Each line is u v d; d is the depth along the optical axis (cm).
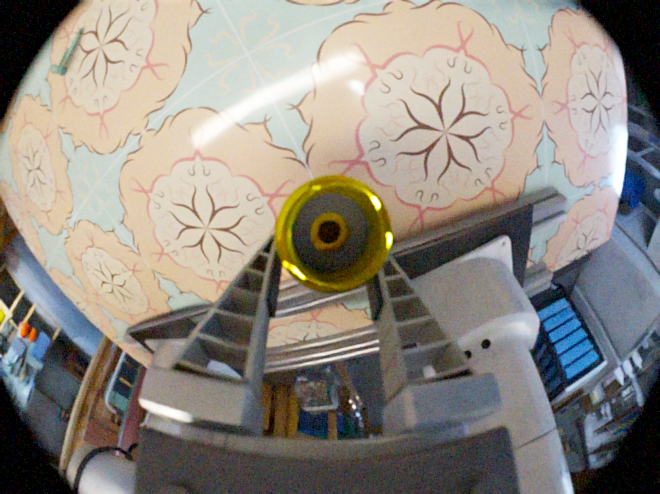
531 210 18.5
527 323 16.9
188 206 22.4
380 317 8.0
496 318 16.0
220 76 15.3
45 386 170.9
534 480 6.9
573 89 13.1
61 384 208.4
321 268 8.1
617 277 87.0
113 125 16.1
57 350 230.8
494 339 16.6
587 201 21.0
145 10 9.7
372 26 13.2
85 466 9.1
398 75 15.7
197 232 24.3
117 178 19.7
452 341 6.4
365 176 21.1
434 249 21.3
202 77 15.1
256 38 13.6
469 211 23.0
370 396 249.1
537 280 25.7
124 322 36.2
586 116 14.4
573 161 18.2
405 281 8.4
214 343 6.0
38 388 153.6
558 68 12.3
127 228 23.6
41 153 15.2
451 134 18.4
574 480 112.2
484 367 15.7
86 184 19.4
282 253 7.0
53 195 19.3
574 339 103.7
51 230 22.8
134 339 32.8
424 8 11.8
